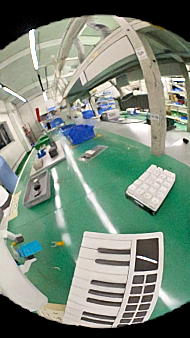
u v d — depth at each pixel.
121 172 0.294
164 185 0.185
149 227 0.153
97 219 0.198
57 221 0.212
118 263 0.094
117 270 0.089
